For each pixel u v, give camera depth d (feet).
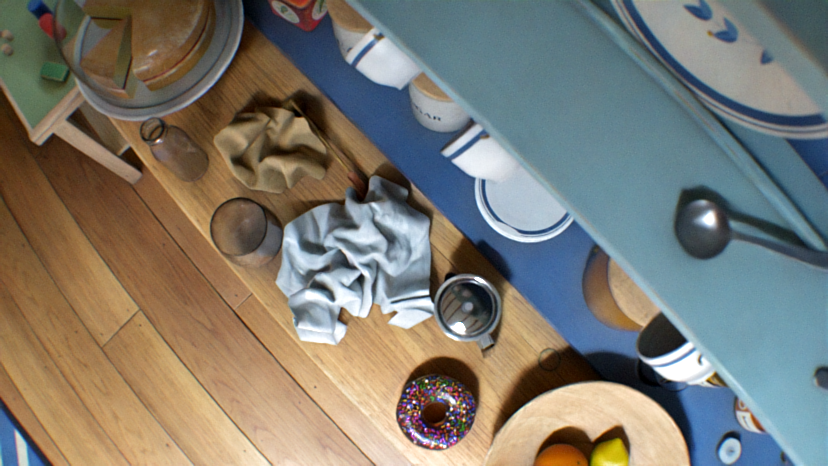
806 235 1.512
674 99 1.616
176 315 5.682
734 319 1.506
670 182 1.572
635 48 1.604
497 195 2.763
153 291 5.723
